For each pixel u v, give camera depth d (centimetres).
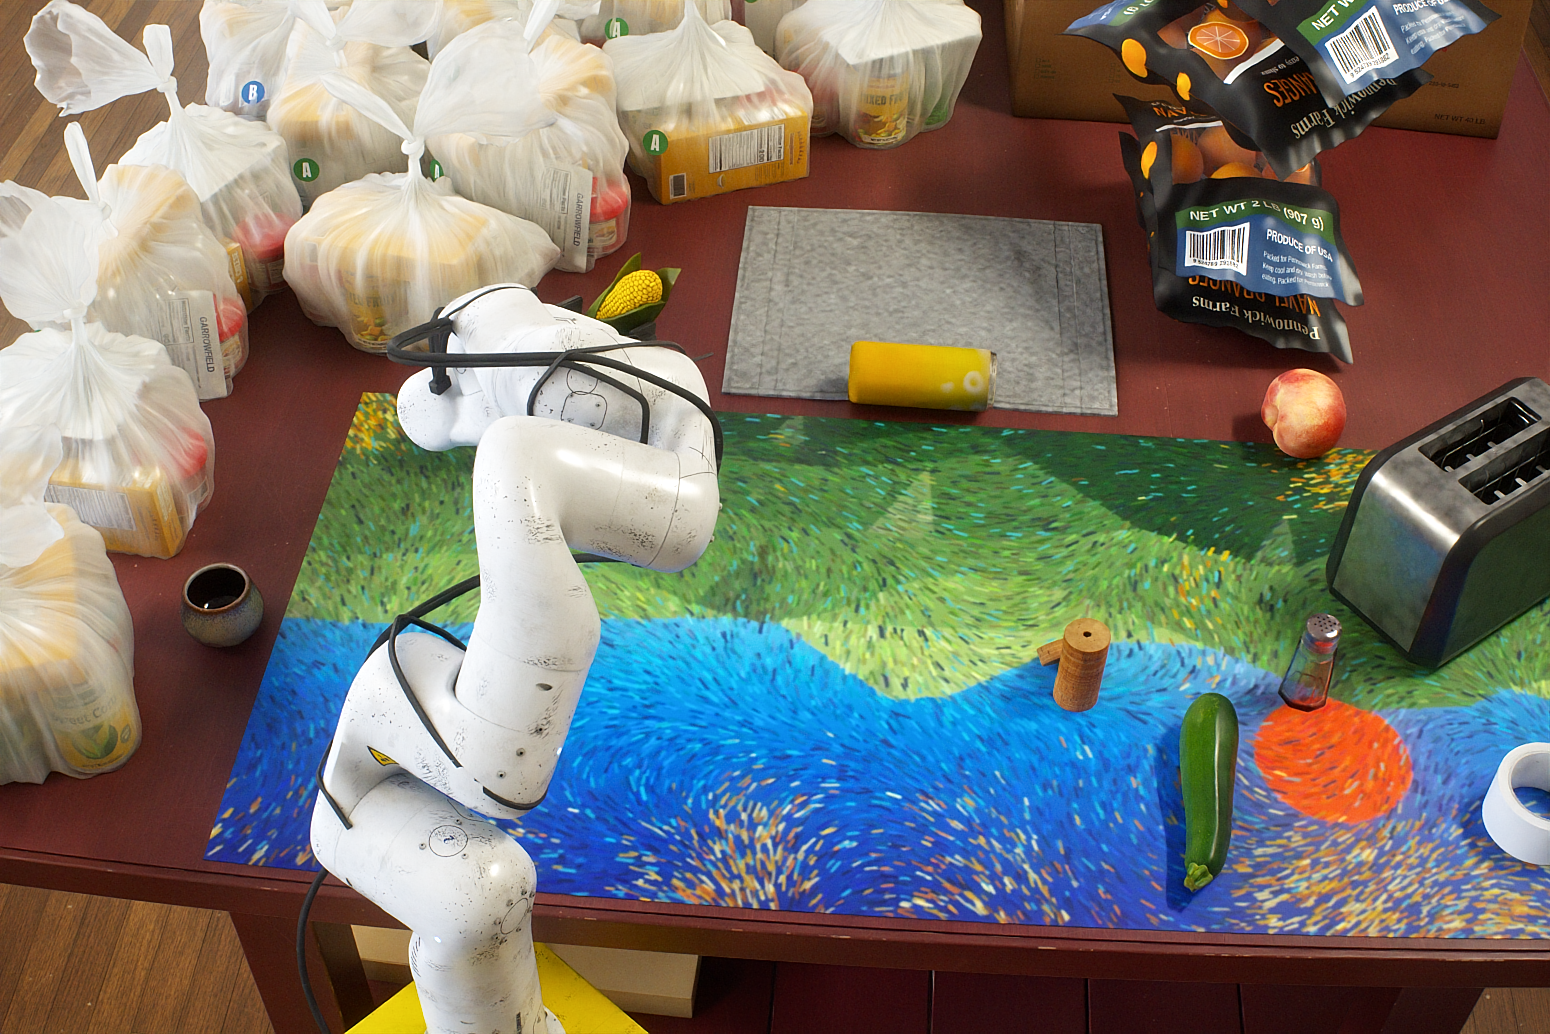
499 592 124.8
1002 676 170.5
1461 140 239.3
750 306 209.9
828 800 160.1
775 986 215.7
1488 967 147.7
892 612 176.3
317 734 164.8
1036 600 177.5
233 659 171.3
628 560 132.0
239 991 231.5
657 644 173.2
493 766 126.7
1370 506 167.0
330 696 168.1
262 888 152.7
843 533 184.0
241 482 189.0
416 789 134.2
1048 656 168.3
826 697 168.6
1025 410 197.5
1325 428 187.2
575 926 152.0
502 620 125.0
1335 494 188.4
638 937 152.4
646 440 135.7
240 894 153.6
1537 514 162.9
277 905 154.2
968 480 189.7
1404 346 206.6
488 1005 137.1
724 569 180.3
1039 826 158.0
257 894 153.3
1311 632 161.9
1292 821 158.0
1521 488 163.0
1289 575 179.9
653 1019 212.2
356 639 173.2
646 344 139.4
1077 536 183.8
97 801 158.7
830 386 199.8
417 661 130.5
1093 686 165.3
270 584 178.4
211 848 155.3
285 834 156.6
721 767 162.7
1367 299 212.9
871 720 166.6
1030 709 167.6
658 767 162.6
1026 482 189.5
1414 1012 181.0
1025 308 210.0
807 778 161.8
